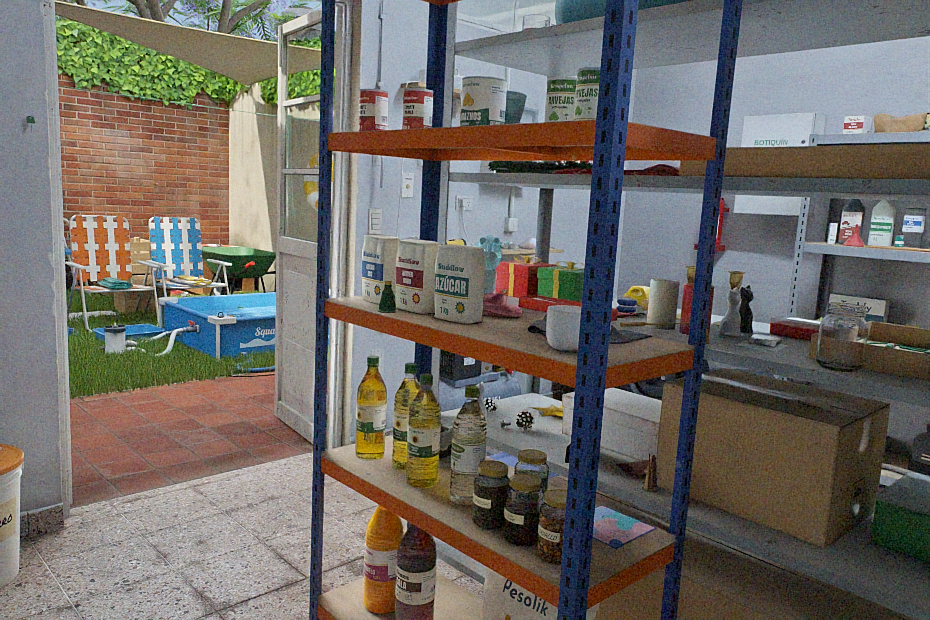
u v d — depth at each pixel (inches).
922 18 58.04
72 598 84.26
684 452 59.57
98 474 119.43
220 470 123.53
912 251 121.66
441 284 64.96
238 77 289.31
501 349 55.49
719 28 64.07
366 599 77.67
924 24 59.79
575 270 81.20
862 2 54.41
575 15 75.04
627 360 52.58
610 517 64.85
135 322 238.76
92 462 124.30
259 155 315.41
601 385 49.93
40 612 81.35
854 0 54.00
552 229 162.74
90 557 93.42
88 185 297.78
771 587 63.39
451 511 64.47
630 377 52.47
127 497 111.37
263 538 100.55
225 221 339.85
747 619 60.37
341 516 108.49
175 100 315.44
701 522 62.05
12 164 90.30
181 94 315.95
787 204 145.40
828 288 145.70
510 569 56.42
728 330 66.97
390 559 76.34
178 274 260.90
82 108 292.18
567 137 49.46
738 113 157.54
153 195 315.83
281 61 140.50
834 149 52.81
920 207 133.81
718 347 61.07
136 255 294.38
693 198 166.59
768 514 61.22
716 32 65.56
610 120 46.71
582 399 49.92
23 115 90.33
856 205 135.35
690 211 167.35
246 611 83.27
